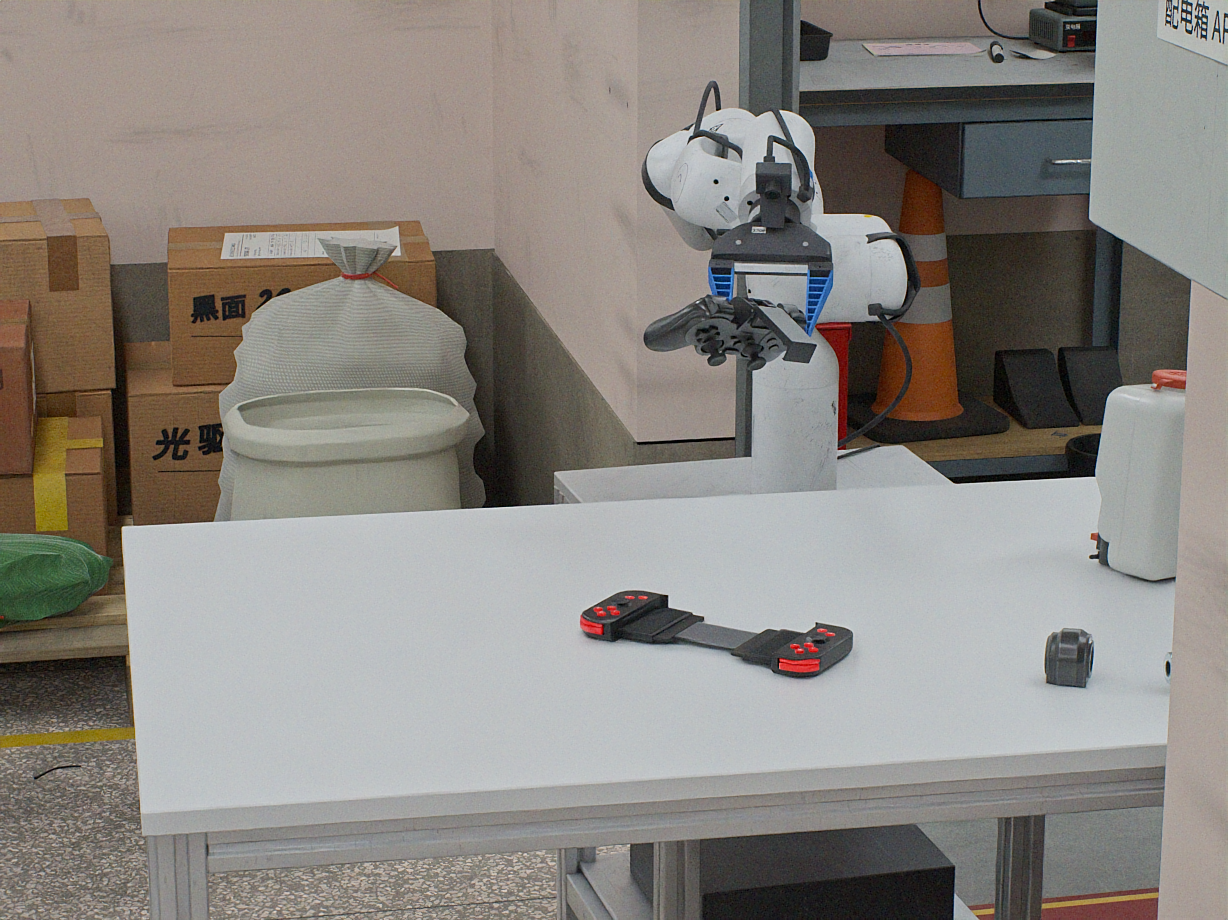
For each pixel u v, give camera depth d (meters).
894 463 3.588
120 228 5.322
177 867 2.359
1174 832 2.255
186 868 2.361
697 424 4.245
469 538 2.993
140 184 5.308
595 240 4.467
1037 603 2.799
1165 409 2.807
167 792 2.359
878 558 2.930
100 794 4.270
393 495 4.531
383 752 2.441
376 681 2.600
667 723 2.503
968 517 3.060
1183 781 2.231
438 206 5.420
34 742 4.462
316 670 2.627
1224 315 2.107
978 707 2.538
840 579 2.868
